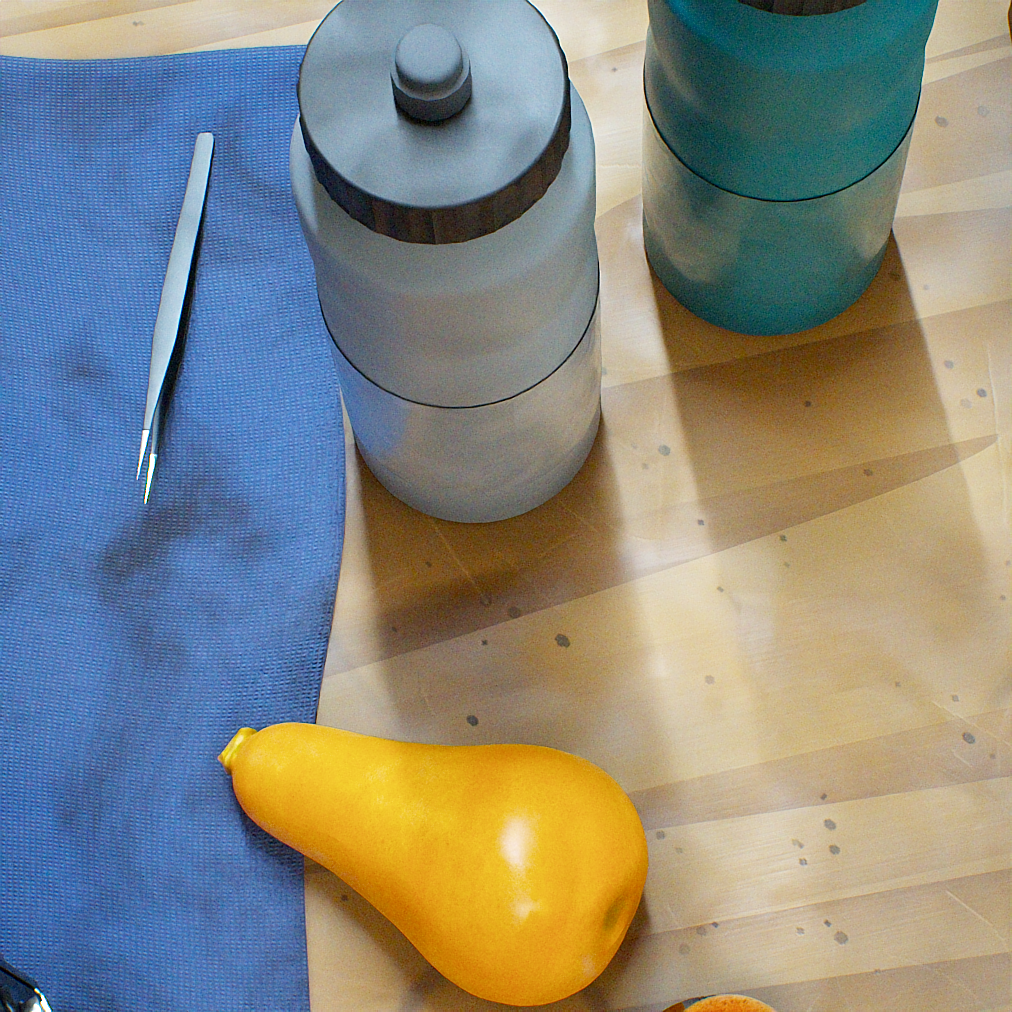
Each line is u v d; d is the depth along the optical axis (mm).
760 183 766
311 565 847
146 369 869
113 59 902
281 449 859
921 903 812
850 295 857
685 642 838
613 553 847
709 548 847
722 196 780
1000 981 804
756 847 818
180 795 827
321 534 850
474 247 682
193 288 875
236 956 812
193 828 824
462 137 662
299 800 791
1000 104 889
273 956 811
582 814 760
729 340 868
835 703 831
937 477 852
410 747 789
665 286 869
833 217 790
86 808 827
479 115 664
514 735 831
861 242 820
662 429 859
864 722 829
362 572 848
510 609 843
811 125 734
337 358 778
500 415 768
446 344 719
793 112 726
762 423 859
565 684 835
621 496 853
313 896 818
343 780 785
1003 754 825
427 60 650
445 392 749
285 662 838
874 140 759
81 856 823
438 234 670
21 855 823
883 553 845
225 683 837
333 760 790
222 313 874
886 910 811
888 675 833
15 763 832
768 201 775
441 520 852
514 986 762
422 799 770
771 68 706
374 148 662
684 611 841
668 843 819
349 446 861
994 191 880
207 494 856
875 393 861
